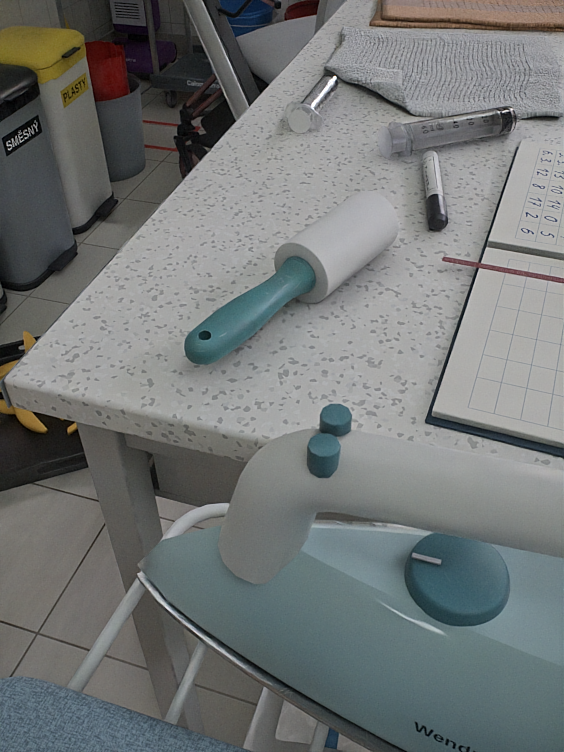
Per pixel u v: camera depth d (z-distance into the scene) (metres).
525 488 0.245
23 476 1.557
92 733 0.309
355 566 0.301
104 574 1.404
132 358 0.522
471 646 0.277
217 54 2.003
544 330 0.523
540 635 0.277
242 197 0.698
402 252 0.619
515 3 1.124
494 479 0.249
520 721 0.271
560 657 0.270
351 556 0.304
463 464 0.254
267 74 1.982
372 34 1.040
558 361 0.498
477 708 0.277
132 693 1.229
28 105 1.927
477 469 0.252
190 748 0.303
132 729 0.309
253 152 0.771
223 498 0.619
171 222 0.665
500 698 0.272
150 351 0.528
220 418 0.475
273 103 0.870
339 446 0.257
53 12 2.527
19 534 1.478
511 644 0.274
